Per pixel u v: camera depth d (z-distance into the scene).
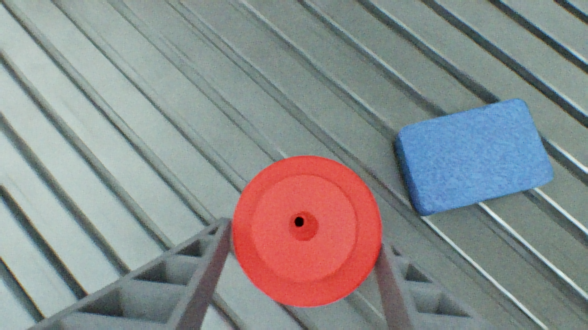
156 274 0.110
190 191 0.309
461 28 0.330
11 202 0.333
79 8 0.357
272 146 0.324
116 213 0.310
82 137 0.328
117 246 0.304
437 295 0.112
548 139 0.294
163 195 0.310
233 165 0.310
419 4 0.328
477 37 0.324
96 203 0.313
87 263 0.303
